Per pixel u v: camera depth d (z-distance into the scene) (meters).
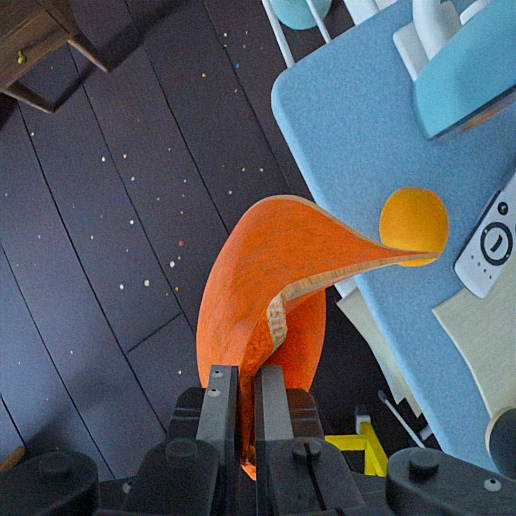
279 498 0.058
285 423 0.081
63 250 1.172
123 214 1.222
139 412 1.190
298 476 0.064
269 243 0.207
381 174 0.500
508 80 0.354
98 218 1.203
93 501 0.053
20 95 0.978
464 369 0.506
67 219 1.180
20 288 1.130
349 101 0.497
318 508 0.057
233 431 0.076
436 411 0.495
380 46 0.510
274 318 0.100
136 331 1.207
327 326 1.336
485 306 0.516
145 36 1.269
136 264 1.221
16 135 1.156
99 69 1.230
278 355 0.145
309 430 0.088
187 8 1.303
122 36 1.252
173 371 1.224
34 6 0.770
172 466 0.061
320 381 1.319
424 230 0.432
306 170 0.484
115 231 1.213
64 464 0.053
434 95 0.454
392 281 0.494
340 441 1.123
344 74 0.498
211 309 0.177
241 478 1.243
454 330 0.505
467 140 0.526
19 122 1.160
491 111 0.379
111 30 1.245
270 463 0.066
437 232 0.438
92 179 1.206
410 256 0.174
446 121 0.450
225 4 1.331
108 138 1.226
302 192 1.347
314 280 0.114
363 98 0.501
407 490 0.063
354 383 1.342
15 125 1.156
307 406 0.098
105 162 1.219
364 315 1.197
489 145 0.532
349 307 1.205
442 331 0.503
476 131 0.529
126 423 1.178
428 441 1.380
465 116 0.420
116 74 1.242
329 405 1.320
